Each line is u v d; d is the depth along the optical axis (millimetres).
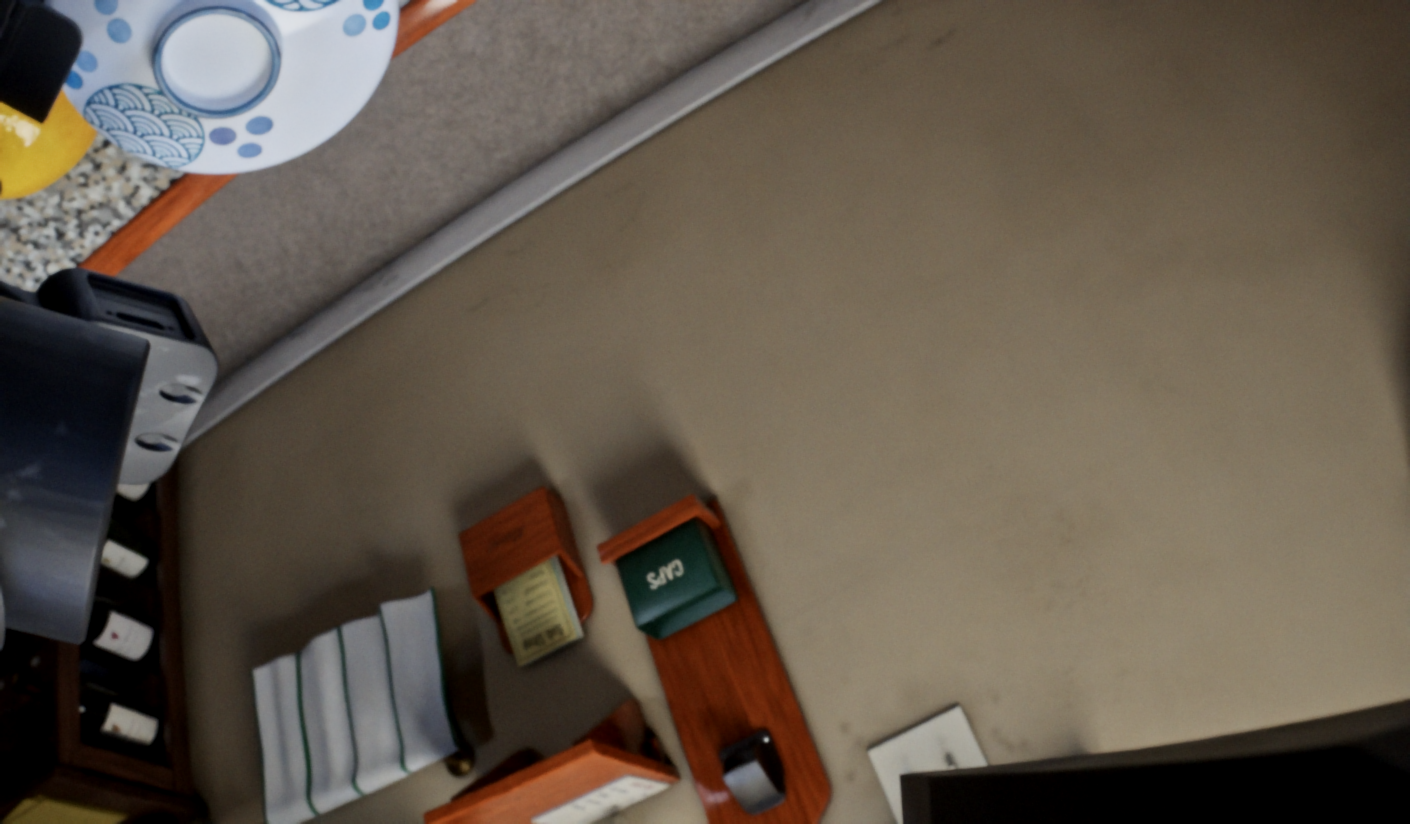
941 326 1299
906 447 1244
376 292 1816
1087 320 1212
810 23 1650
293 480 1707
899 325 1327
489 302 1687
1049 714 1025
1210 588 1007
